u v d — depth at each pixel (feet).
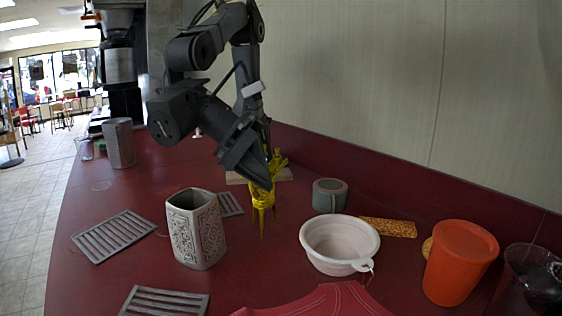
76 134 15.876
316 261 1.183
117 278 1.080
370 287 1.114
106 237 1.364
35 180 8.277
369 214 1.755
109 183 2.111
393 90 1.676
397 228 1.499
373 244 1.226
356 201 1.938
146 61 3.886
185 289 1.082
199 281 1.142
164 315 0.914
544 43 0.839
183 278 1.150
